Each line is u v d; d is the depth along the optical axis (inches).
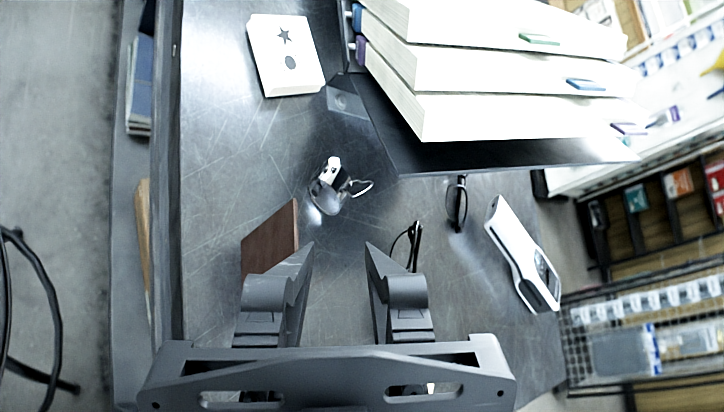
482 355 6.53
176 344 6.00
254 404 5.60
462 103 13.76
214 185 15.51
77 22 45.13
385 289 7.49
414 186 23.90
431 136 13.31
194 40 16.22
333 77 20.32
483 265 26.97
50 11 42.80
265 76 17.67
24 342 34.84
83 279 40.52
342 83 20.83
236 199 16.03
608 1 137.00
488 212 26.79
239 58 17.58
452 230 25.49
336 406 5.75
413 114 13.81
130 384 38.70
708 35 86.17
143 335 40.75
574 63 16.21
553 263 119.48
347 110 21.34
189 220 14.53
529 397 27.19
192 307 13.90
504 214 26.06
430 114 12.95
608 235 144.86
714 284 75.47
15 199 36.90
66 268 39.49
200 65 16.18
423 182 24.58
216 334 14.27
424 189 24.49
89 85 45.00
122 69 45.04
